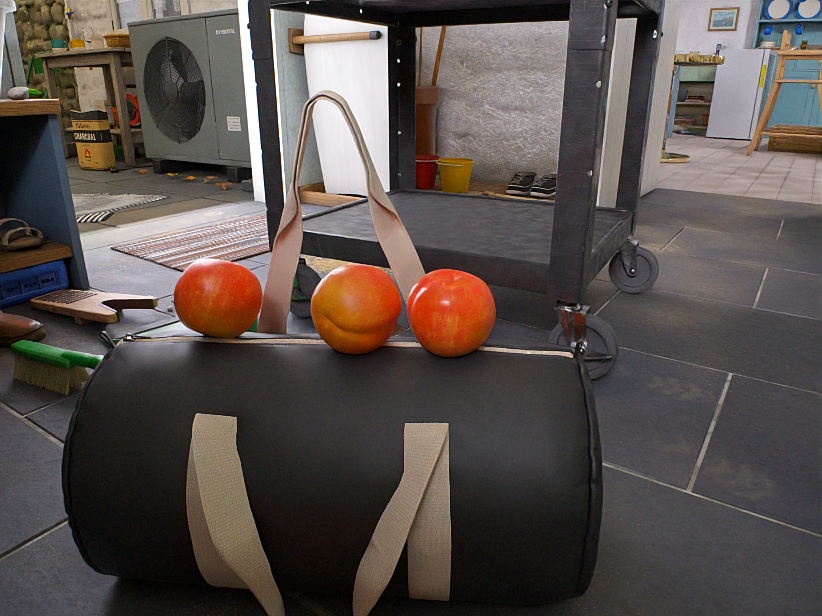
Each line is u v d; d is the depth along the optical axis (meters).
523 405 0.502
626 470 0.782
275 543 0.502
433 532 0.485
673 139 5.771
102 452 0.503
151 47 3.211
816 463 0.787
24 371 1.008
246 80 2.423
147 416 0.511
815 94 5.780
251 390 0.521
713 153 4.568
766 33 6.016
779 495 0.725
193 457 0.481
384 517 0.481
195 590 0.590
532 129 2.766
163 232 2.049
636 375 1.035
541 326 1.247
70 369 0.979
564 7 1.337
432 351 0.533
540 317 1.295
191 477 0.495
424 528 0.484
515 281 1.009
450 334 0.512
